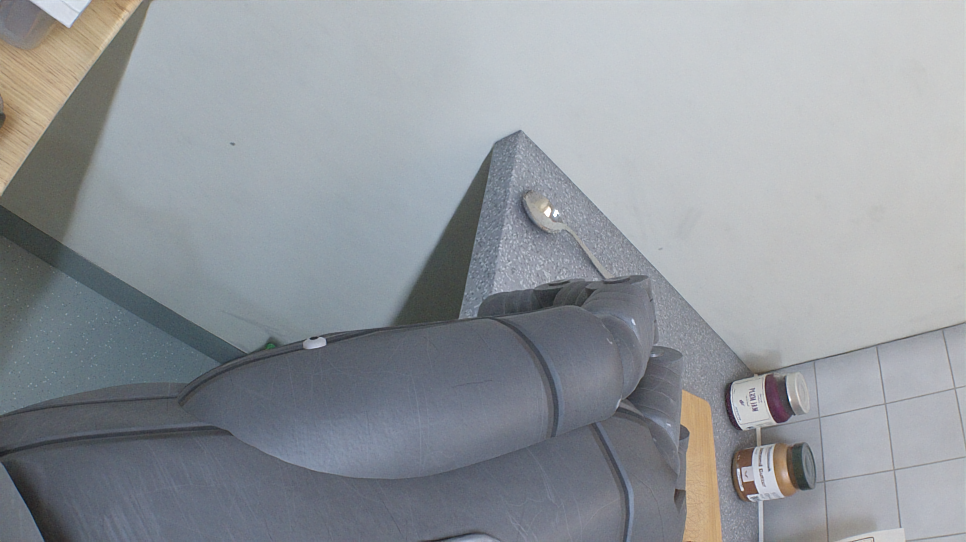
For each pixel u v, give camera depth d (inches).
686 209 31.86
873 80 24.18
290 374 2.75
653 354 5.14
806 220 31.07
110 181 36.64
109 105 31.55
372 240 37.62
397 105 29.30
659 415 3.97
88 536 2.07
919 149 26.36
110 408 2.53
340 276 41.07
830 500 35.52
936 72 23.24
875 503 33.73
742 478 35.59
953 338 35.18
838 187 29.00
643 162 29.87
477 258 26.32
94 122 32.71
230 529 2.31
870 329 37.31
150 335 50.29
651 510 3.36
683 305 37.12
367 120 30.28
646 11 23.73
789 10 22.58
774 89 25.47
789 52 23.98
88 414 2.45
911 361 36.30
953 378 34.12
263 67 28.47
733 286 36.09
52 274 45.56
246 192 35.75
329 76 28.45
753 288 35.95
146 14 26.71
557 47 25.66
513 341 3.18
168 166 34.85
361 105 29.58
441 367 2.96
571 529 3.03
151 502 2.23
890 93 24.48
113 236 41.34
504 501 2.93
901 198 28.79
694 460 31.26
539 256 27.57
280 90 29.46
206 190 36.09
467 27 25.51
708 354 38.00
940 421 33.49
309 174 33.85
